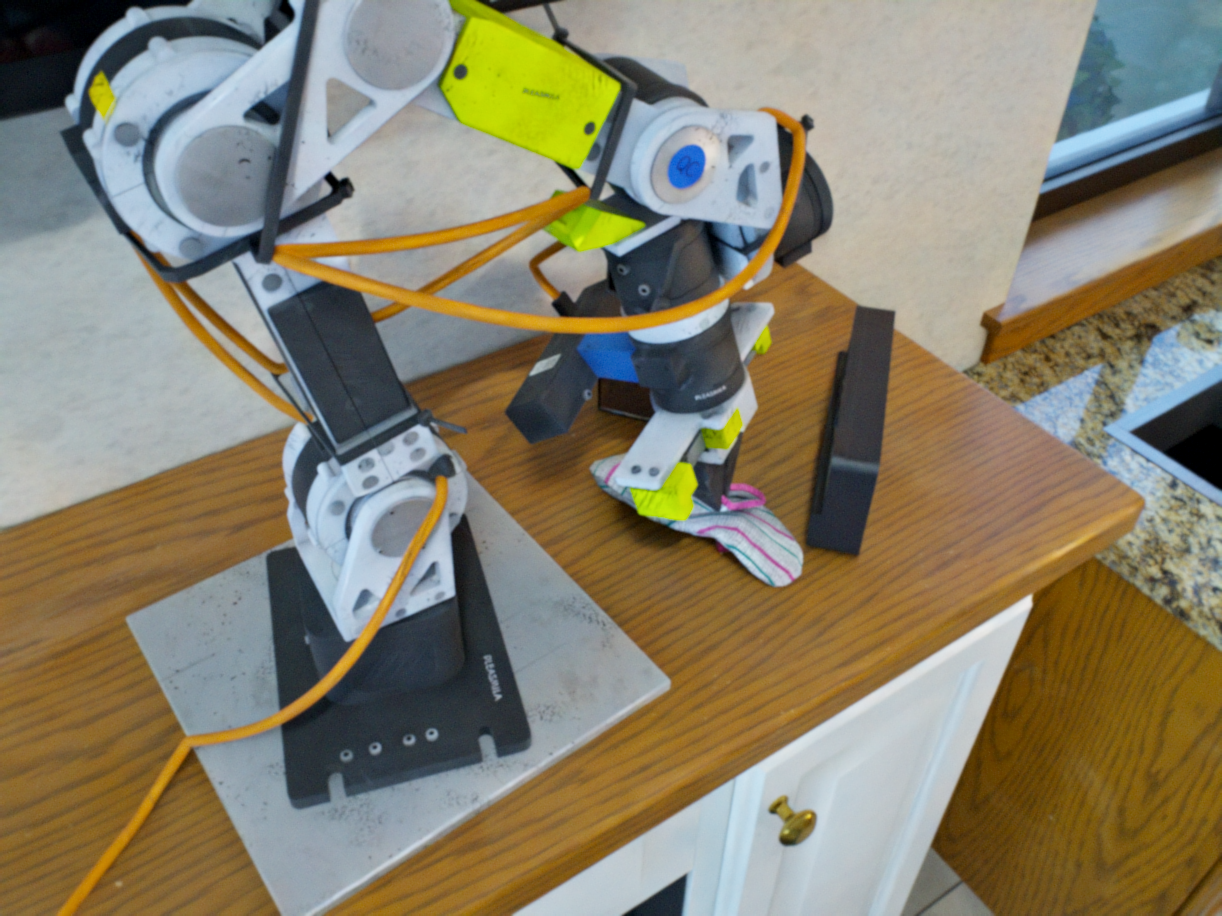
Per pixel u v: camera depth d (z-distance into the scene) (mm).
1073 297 1293
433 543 521
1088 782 1256
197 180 354
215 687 590
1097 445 1196
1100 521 704
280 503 714
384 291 383
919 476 737
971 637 747
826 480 682
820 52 866
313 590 558
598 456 751
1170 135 1518
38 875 515
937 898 1544
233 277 689
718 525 660
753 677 607
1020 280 1302
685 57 792
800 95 881
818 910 921
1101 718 1200
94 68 362
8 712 586
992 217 1147
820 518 660
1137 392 1271
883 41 900
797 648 623
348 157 686
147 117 346
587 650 610
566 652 609
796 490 725
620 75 439
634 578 664
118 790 550
